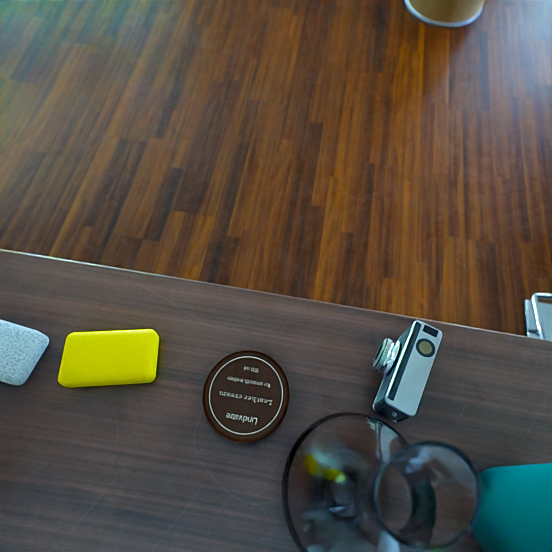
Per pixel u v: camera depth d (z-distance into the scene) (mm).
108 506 476
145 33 2171
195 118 1939
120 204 1720
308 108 1991
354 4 2329
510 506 399
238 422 480
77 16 2202
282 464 497
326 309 584
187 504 478
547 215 1760
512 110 2015
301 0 2330
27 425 509
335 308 585
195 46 2146
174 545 462
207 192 1762
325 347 560
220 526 470
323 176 1819
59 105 1939
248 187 1780
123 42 2136
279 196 1765
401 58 2156
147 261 1610
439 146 1910
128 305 578
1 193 1722
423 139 1926
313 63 2124
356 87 2060
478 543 472
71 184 1754
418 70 2121
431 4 2203
